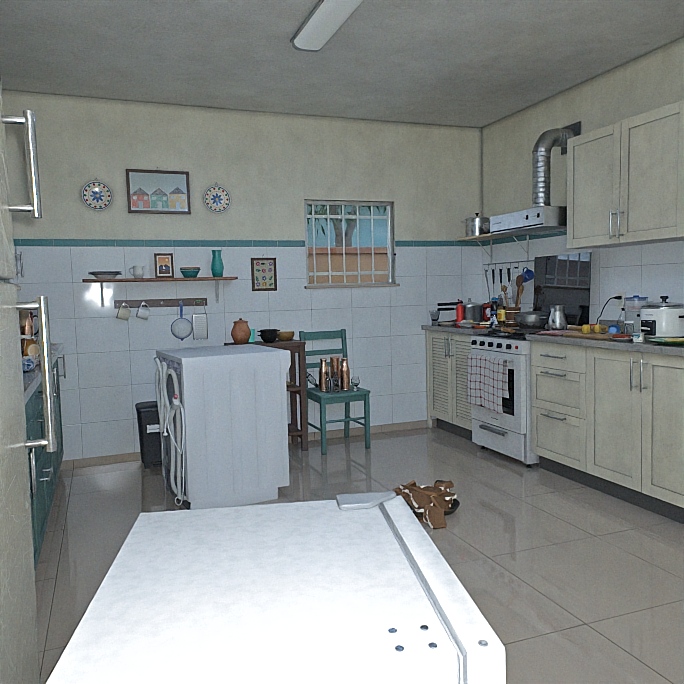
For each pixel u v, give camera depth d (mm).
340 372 4817
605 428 3565
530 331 4187
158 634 687
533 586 2572
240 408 3576
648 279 3941
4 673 1006
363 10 3148
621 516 3314
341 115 5004
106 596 777
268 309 4957
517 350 4160
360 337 5251
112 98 4447
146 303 4611
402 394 5424
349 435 5262
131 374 4624
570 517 3313
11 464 1167
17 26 3259
